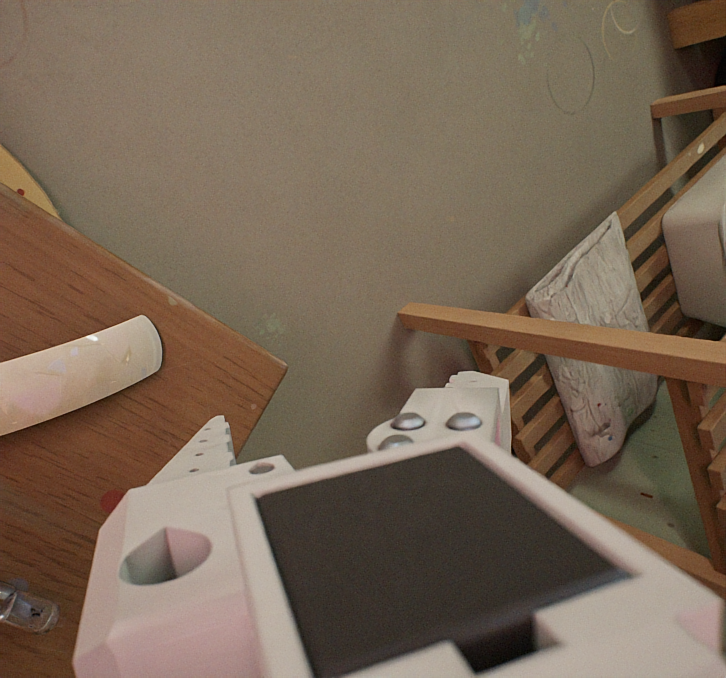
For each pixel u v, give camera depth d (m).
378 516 0.056
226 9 0.882
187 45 0.858
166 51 0.843
